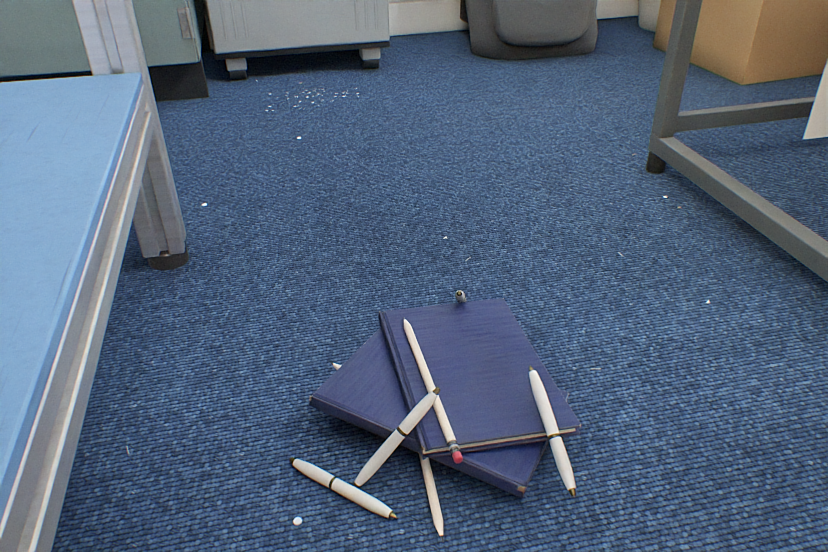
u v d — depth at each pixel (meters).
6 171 0.497
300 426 0.603
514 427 0.542
